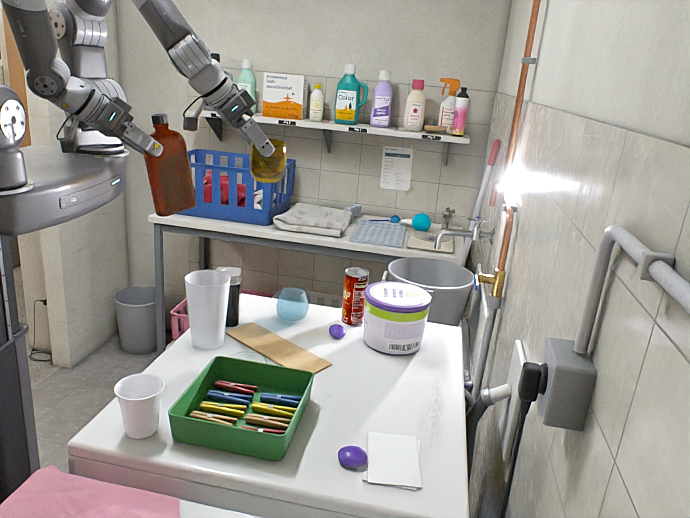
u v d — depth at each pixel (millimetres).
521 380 664
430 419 901
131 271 3149
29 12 894
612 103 711
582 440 628
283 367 926
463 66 2487
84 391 2565
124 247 3074
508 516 971
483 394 1051
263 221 2414
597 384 604
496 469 1153
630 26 681
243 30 2626
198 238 2997
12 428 1256
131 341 2886
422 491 743
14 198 851
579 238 758
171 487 764
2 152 811
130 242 3093
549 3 1339
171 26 1016
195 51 1011
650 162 539
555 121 1036
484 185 2027
